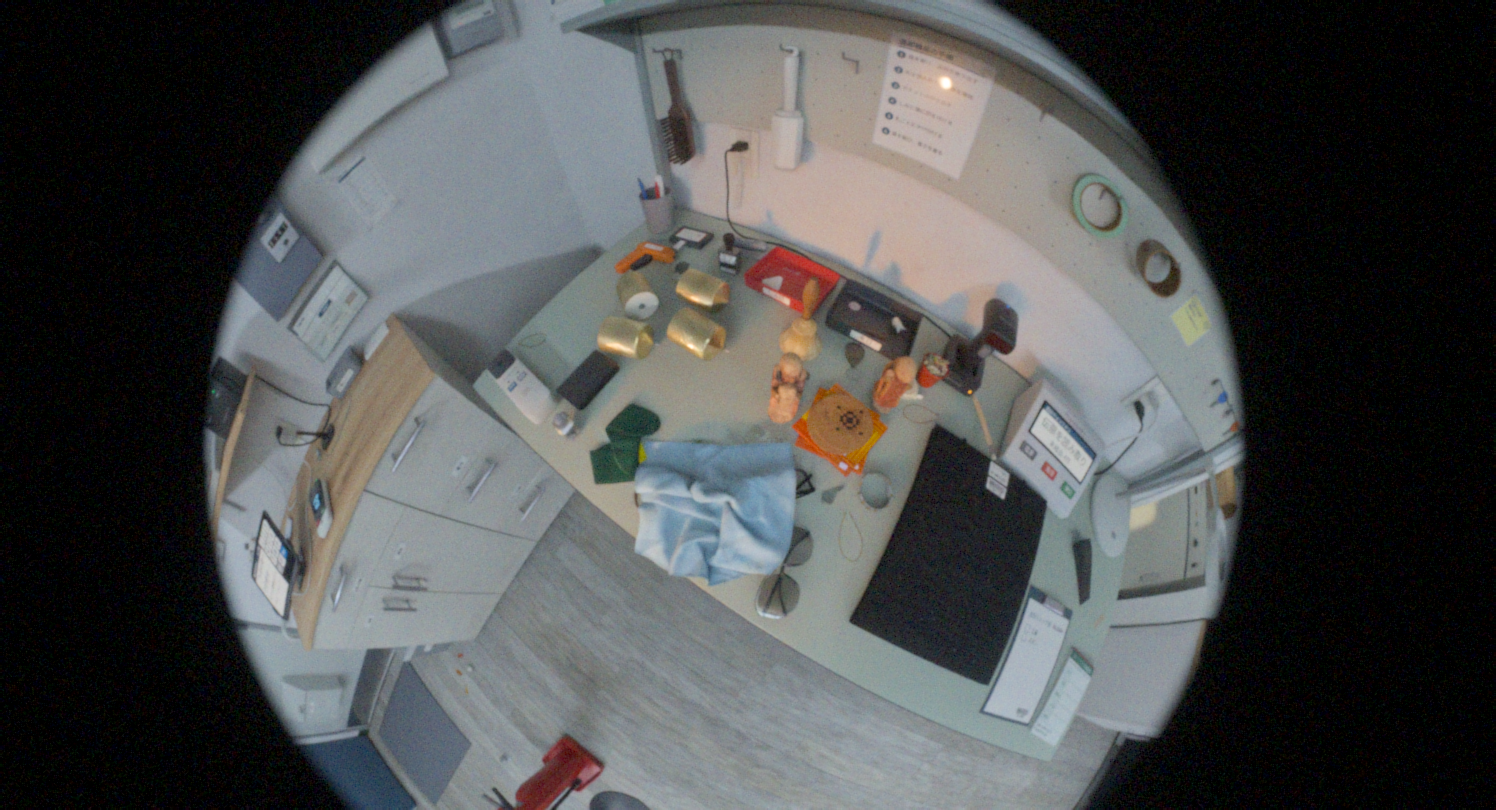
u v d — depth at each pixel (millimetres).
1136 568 805
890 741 939
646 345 567
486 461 802
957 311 584
